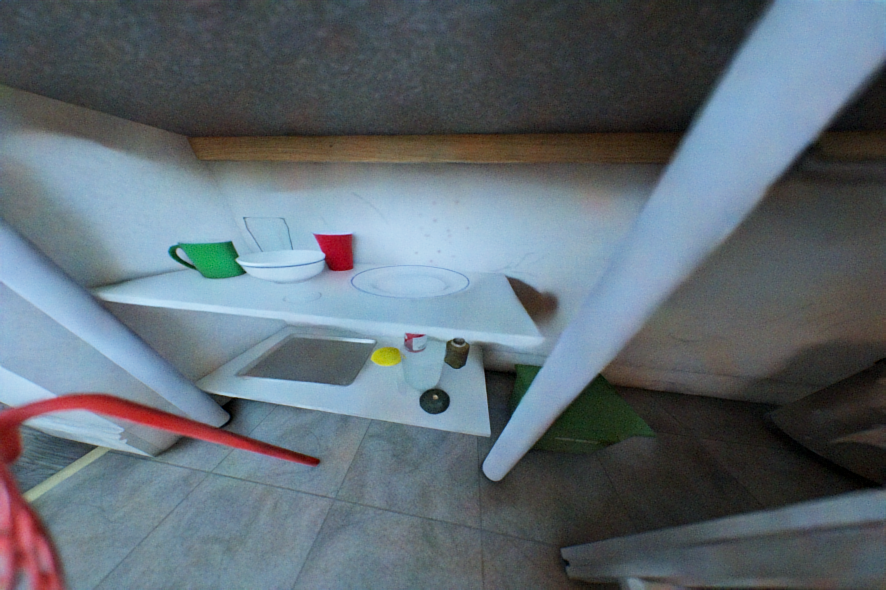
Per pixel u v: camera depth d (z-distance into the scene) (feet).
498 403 2.215
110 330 1.168
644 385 2.446
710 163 0.384
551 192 1.449
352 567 1.164
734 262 1.542
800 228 1.367
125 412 0.685
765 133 0.339
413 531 1.304
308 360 2.110
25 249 0.910
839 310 1.634
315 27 0.572
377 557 1.201
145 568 1.137
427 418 1.561
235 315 2.071
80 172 1.142
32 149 1.010
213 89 0.895
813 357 1.910
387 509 1.396
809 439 1.801
